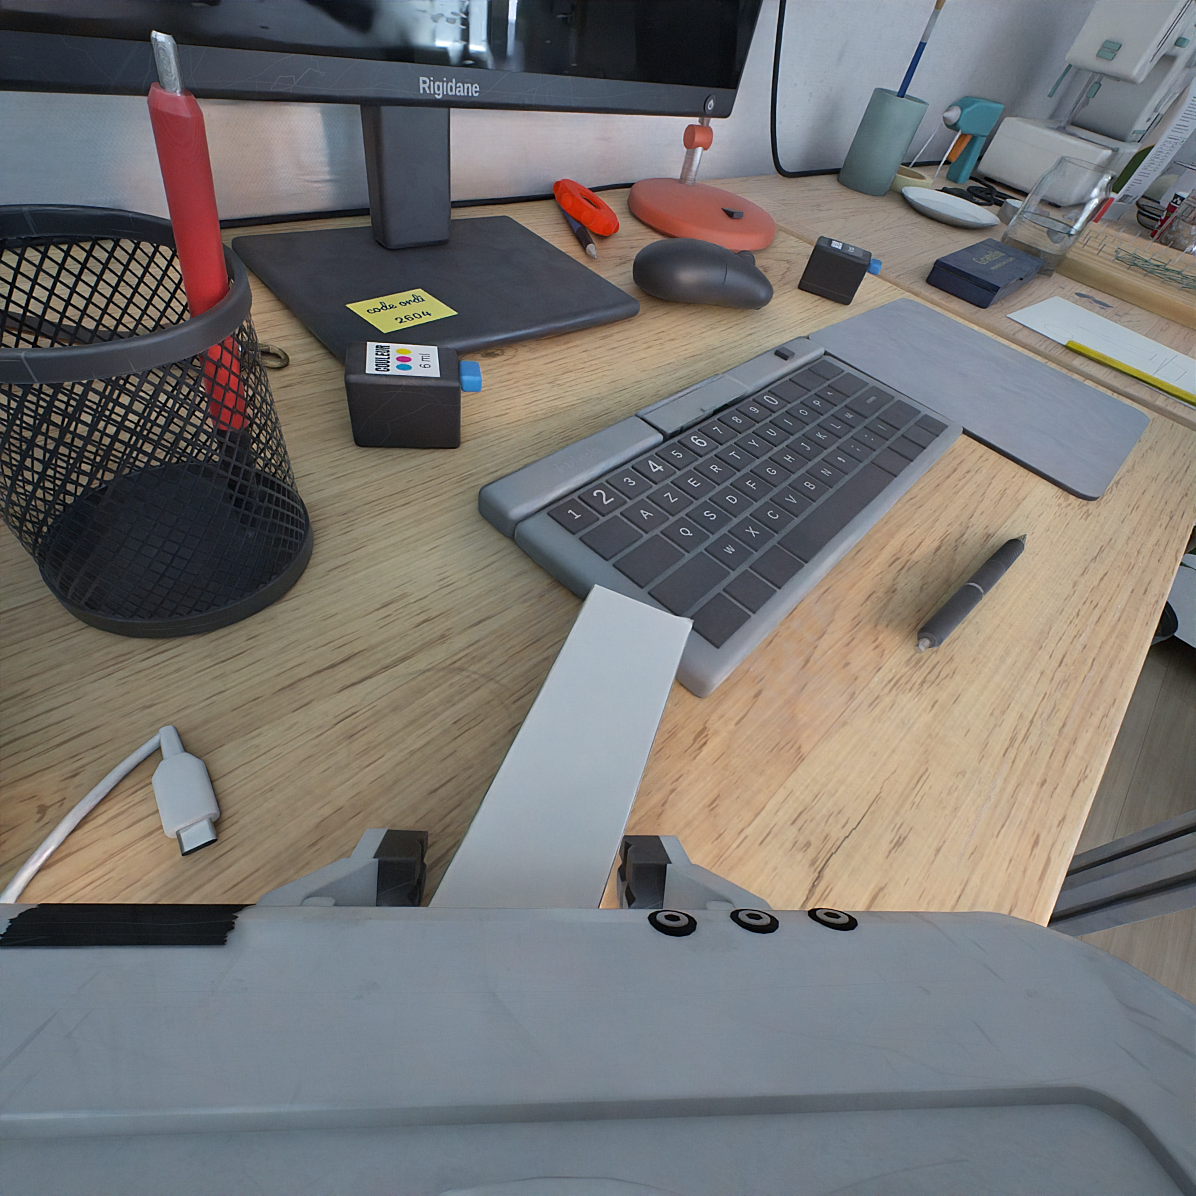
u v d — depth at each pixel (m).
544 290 0.380
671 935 0.095
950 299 0.566
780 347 0.382
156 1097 0.062
